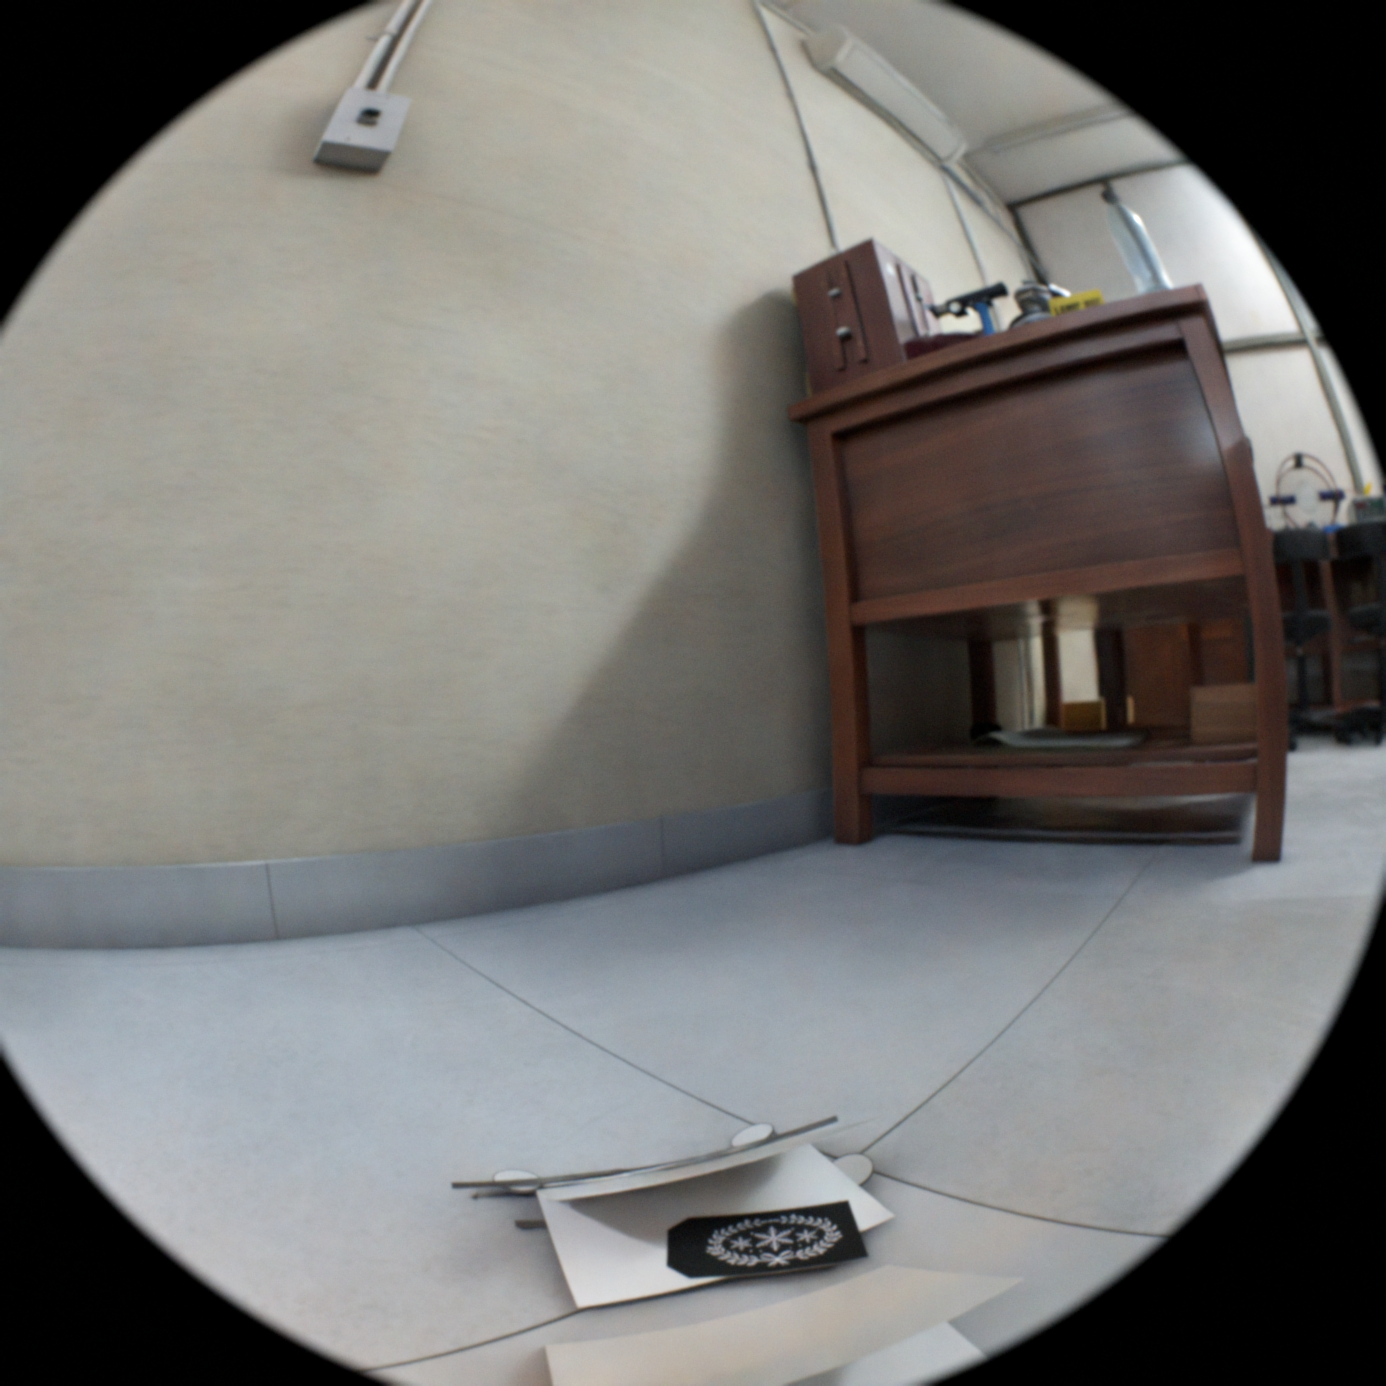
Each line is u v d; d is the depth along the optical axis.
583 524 1.038
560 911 0.903
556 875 0.961
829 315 1.289
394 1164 0.300
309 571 0.774
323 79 0.696
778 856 1.211
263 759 0.726
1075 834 1.091
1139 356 0.796
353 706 0.805
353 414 0.809
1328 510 2.002
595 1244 0.237
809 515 1.387
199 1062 0.370
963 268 2.293
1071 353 0.867
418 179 0.849
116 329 0.568
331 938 0.736
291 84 0.658
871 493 1.254
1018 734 1.256
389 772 0.830
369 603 0.825
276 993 0.541
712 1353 0.142
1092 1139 0.258
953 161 2.348
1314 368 1.868
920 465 1.165
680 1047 0.483
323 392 0.780
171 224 0.589
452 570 0.900
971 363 1.022
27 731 0.519
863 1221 0.236
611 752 1.047
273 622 0.742
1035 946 0.597
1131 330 0.770
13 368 0.463
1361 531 1.298
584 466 1.044
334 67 0.703
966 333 1.064
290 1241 0.204
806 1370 0.112
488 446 0.940
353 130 0.705
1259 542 0.654
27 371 0.481
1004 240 2.937
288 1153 0.287
